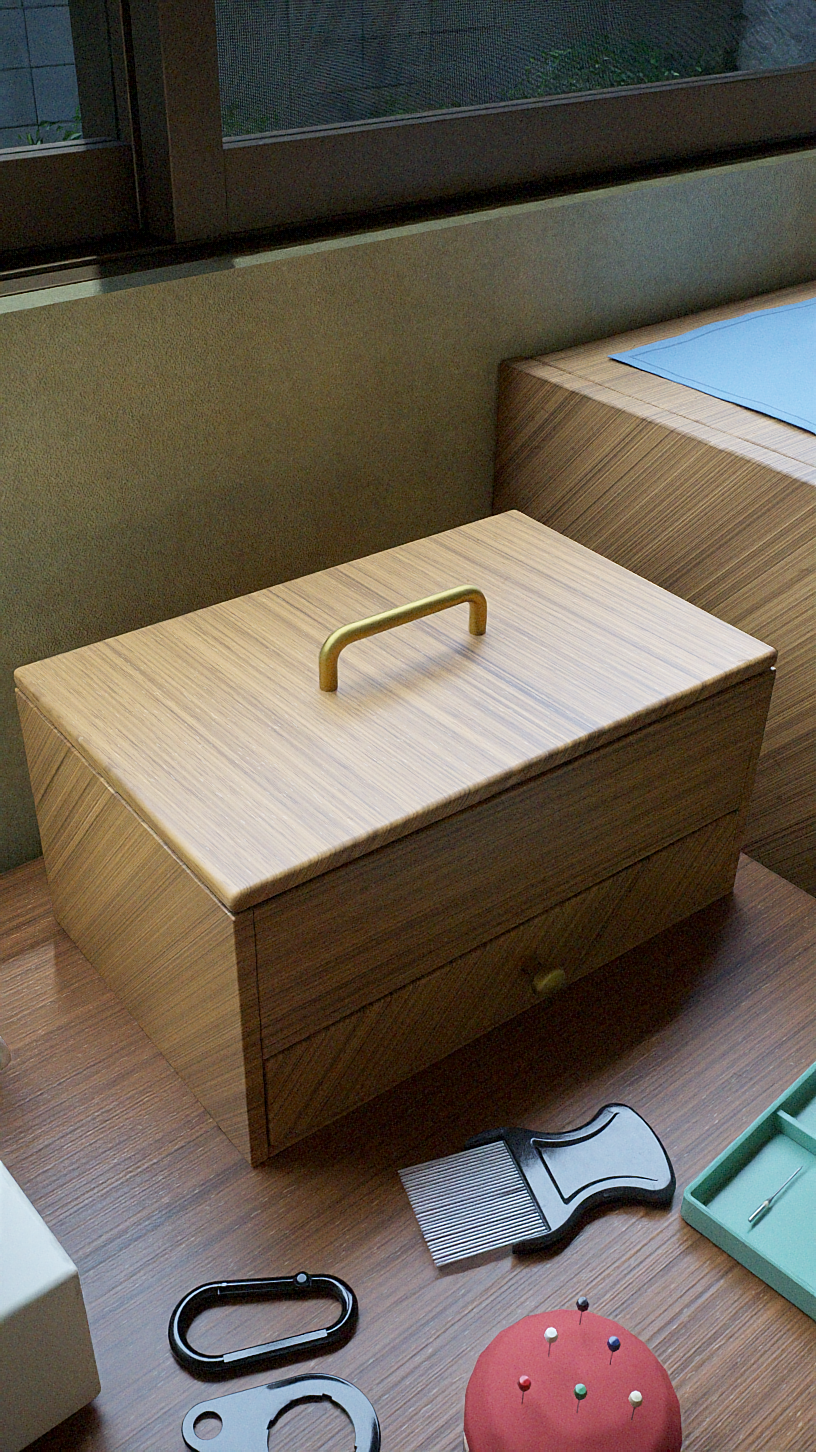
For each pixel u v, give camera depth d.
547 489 0.791
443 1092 0.561
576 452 0.762
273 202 0.677
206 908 0.472
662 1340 0.472
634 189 0.804
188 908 0.487
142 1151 0.533
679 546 0.728
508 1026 0.593
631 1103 0.559
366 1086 0.548
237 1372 0.458
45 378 0.604
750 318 0.855
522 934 0.568
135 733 0.528
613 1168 0.523
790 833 0.739
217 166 0.647
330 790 0.500
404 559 0.658
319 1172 0.527
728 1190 0.521
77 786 0.545
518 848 0.539
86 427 0.628
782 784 0.731
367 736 0.530
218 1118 0.540
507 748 0.526
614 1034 0.591
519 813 0.529
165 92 0.614
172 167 0.632
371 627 0.554
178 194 0.640
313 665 0.574
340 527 0.763
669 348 0.806
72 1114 0.547
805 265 0.945
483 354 0.777
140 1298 0.480
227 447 0.686
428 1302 0.482
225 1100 0.525
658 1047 0.585
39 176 0.628
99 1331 0.469
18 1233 0.416
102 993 0.604
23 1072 0.565
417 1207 0.515
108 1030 0.585
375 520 0.778
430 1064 0.572
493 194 0.779
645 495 0.733
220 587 0.724
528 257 0.766
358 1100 0.551
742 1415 0.450
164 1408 0.447
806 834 0.730
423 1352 0.466
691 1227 0.510
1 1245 0.412
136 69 0.625
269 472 0.711
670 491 0.719
